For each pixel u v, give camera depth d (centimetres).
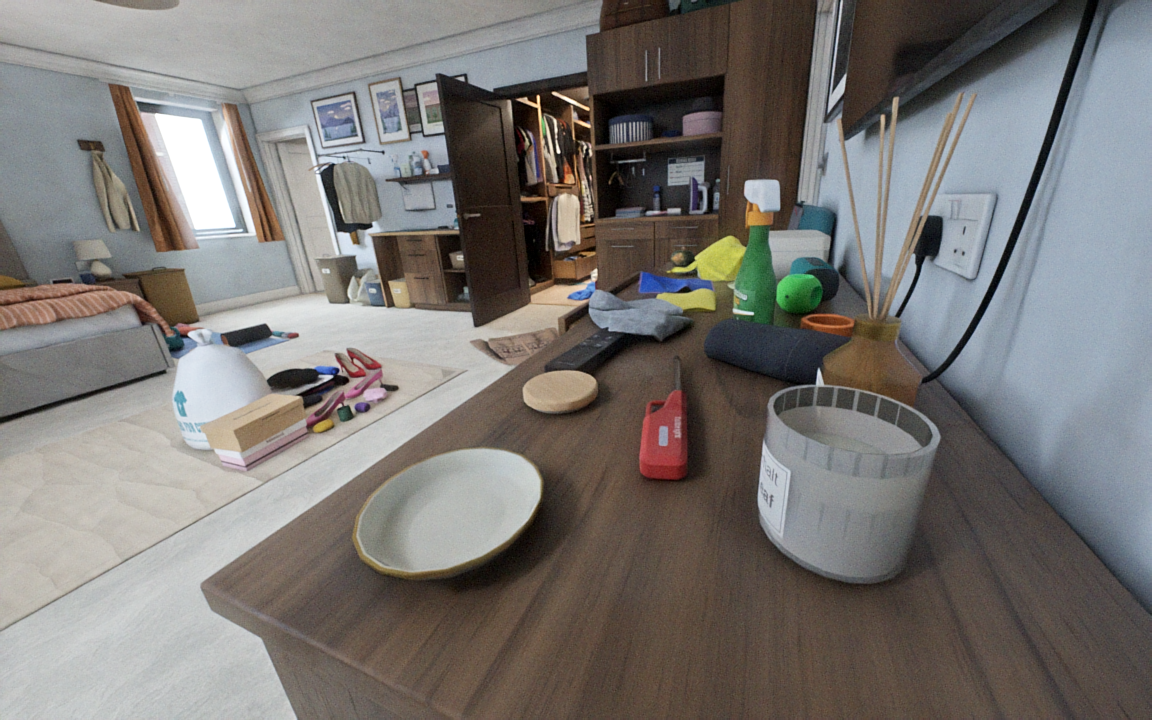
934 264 52.1
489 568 24.4
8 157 358.8
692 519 27.3
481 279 379.8
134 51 377.6
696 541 25.5
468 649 20.0
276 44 379.1
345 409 215.6
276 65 430.5
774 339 46.1
